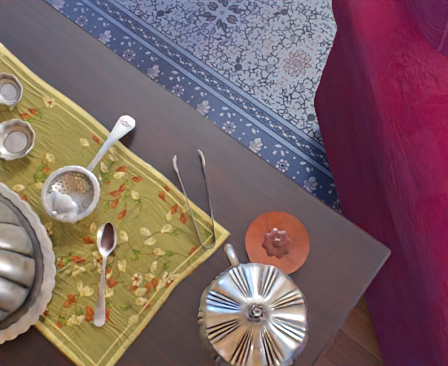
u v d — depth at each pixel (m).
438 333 0.768
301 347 0.520
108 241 0.612
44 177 0.636
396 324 1.048
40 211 0.624
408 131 0.792
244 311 0.479
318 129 1.418
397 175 0.807
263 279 0.498
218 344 0.488
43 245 0.597
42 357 0.579
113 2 1.536
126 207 0.624
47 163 0.641
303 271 0.601
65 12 1.528
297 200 0.624
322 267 0.602
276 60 1.477
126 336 0.584
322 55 1.479
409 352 1.006
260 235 0.611
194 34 1.503
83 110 0.660
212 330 0.491
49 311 0.592
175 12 1.524
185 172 0.636
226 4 1.529
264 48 1.488
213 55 1.484
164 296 0.595
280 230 0.612
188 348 0.580
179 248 0.610
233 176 0.634
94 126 0.654
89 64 0.678
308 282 0.598
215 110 1.438
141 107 0.660
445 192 0.756
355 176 1.123
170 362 0.576
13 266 0.554
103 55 0.681
